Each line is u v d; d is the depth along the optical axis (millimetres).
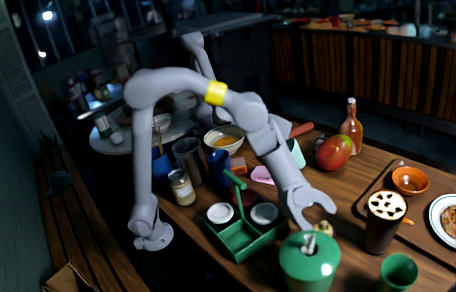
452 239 481
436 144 1871
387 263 433
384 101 2089
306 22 2586
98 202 2193
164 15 5137
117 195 2228
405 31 1780
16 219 957
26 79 2455
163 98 1646
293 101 3098
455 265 424
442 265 455
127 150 1254
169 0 4764
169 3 4784
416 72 1727
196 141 913
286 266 469
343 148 745
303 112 2813
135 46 4483
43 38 5461
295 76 2776
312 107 2873
